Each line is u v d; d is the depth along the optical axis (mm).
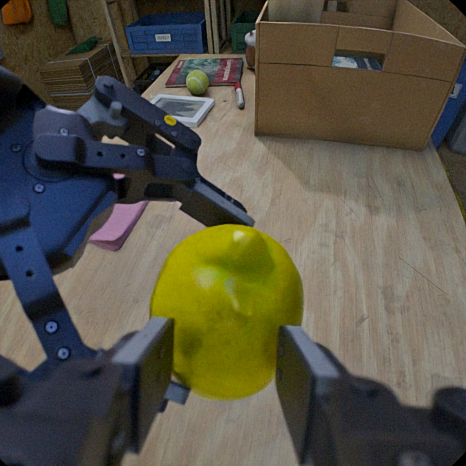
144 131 136
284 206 494
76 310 389
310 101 547
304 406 57
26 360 345
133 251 450
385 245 431
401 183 517
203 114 687
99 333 367
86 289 410
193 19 2052
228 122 678
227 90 789
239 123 672
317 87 521
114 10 2137
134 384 55
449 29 1675
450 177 1784
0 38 1649
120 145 113
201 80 732
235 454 276
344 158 570
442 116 1764
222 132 651
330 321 362
